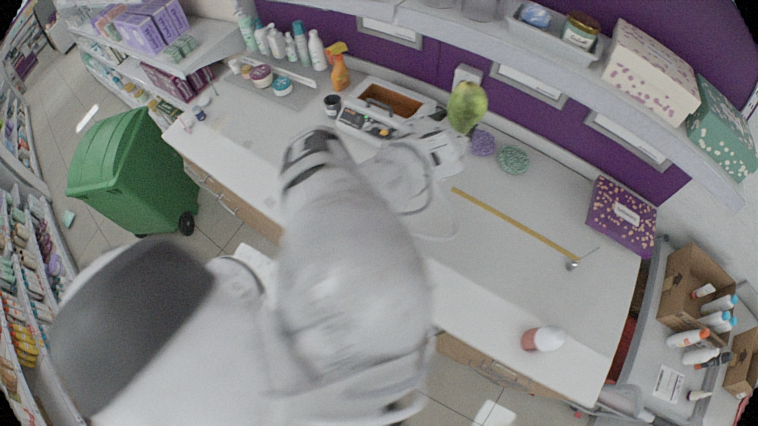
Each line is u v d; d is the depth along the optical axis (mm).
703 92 340
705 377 578
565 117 794
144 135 1382
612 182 785
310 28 1090
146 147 1405
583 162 861
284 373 115
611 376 934
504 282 772
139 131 1321
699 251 673
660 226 835
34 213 1690
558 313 724
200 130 1062
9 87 2436
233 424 92
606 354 660
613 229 722
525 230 831
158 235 1880
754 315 611
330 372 142
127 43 1246
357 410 130
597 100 455
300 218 213
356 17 919
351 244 157
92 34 1547
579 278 759
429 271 797
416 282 160
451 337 857
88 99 2791
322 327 145
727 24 244
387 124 918
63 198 2110
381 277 150
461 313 745
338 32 1037
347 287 146
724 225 606
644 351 677
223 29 1170
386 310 148
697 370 605
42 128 2751
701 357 546
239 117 1073
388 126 917
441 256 813
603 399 901
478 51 533
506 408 1357
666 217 791
